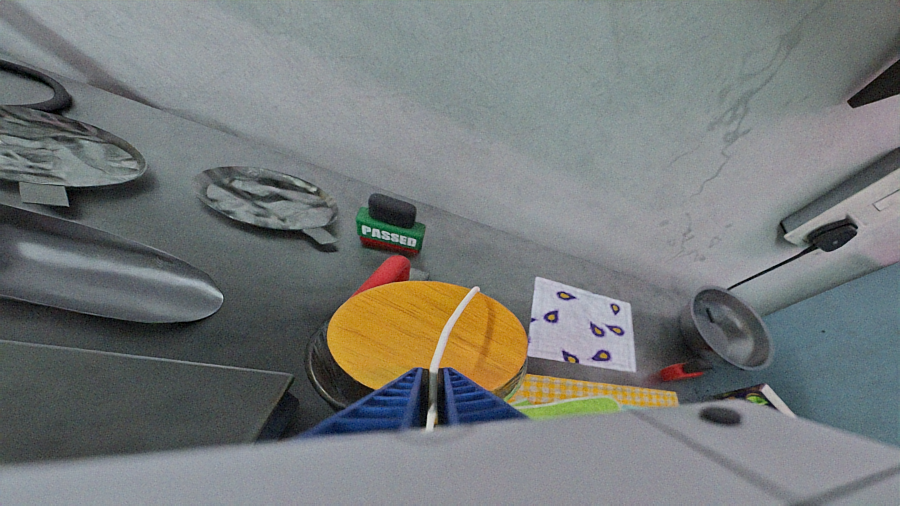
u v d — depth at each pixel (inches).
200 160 10.70
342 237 12.07
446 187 15.21
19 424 4.93
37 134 8.79
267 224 10.85
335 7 9.20
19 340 7.12
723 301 23.14
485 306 6.87
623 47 10.30
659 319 20.71
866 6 9.54
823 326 22.25
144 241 9.01
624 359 17.20
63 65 10.29
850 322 20.88
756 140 13.45
